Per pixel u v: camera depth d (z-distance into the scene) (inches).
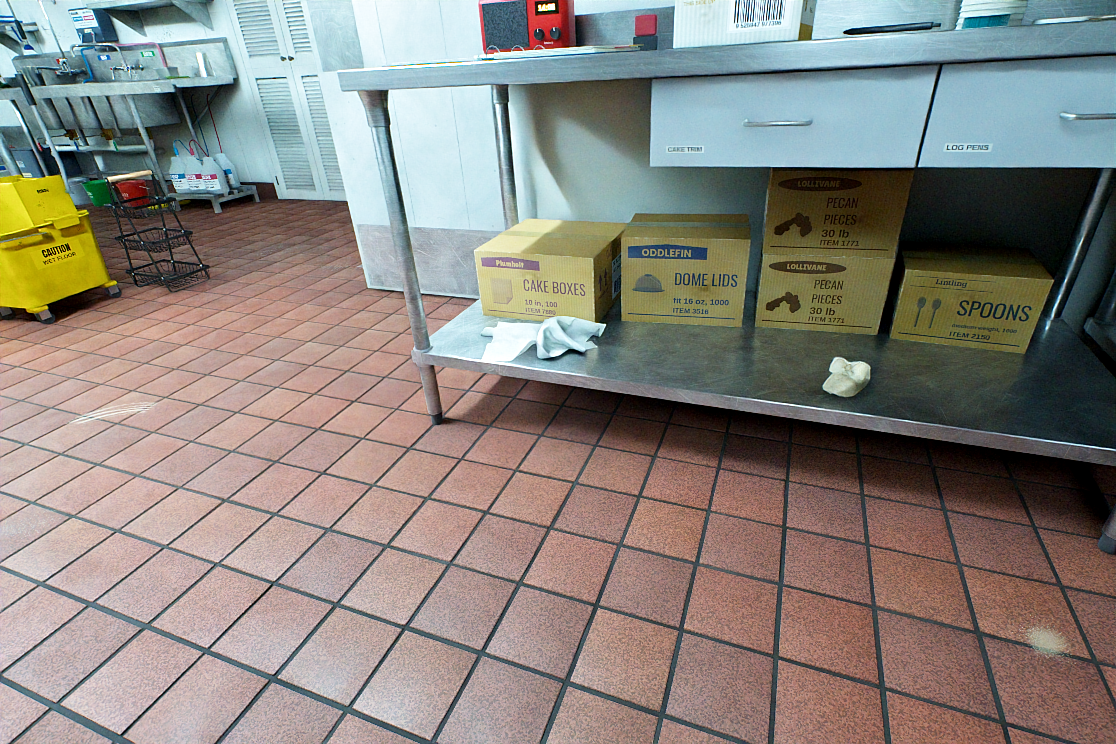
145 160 201.31
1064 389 46.46
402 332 87.33
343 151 92.37
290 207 174.16
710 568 44.39
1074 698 34.33
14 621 43.59
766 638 38.79
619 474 54.75
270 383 74.96
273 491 55.40
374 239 98.46
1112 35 29.51
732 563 44.56
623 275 60.55
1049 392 46.19
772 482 52.56
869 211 51.69
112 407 71.65
